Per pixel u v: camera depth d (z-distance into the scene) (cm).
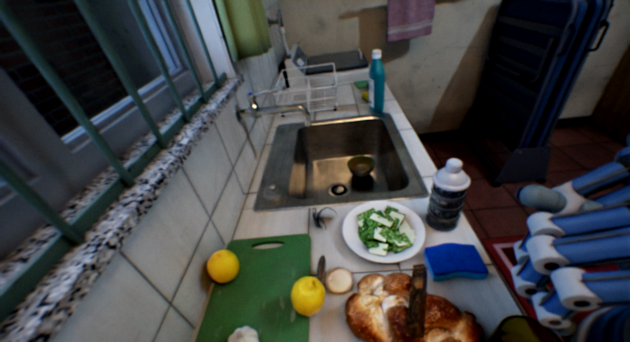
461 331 39.8
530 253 26.5
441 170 55.0
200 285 53.7
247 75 96.5
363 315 43.2
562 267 24.8
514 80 163.3
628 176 34.1
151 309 40.2
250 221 72.0
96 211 35.6
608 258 22.8
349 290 52.7
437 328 40.9
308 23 182.5
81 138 44.3
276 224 69.8
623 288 20.7
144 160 45.2
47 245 29.8
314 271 57.2
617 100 198.7
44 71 30.1
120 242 33.8
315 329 47.7
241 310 51.2
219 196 65.7
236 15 74.9
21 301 26.6
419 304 39.4
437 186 54.7
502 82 177.5
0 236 31.7
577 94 210.7
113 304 33.9
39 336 24.2
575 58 132.2
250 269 58.4
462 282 51.0
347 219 65.2
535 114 151.5
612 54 192.2
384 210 67.1
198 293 52.8
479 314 46.1
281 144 103.5
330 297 52.1
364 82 145.6
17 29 27.6
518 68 158.8
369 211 65.7
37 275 28.2
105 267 31.4
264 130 112.1
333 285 53.4
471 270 49.8
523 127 159.1
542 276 26.4
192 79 78.7
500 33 175.0
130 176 40.6
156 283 41.7
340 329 47.2
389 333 41.7
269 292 53.5
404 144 91.5
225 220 67.7
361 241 60.7
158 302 41.7
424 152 86.8
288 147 100.9
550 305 24.8
